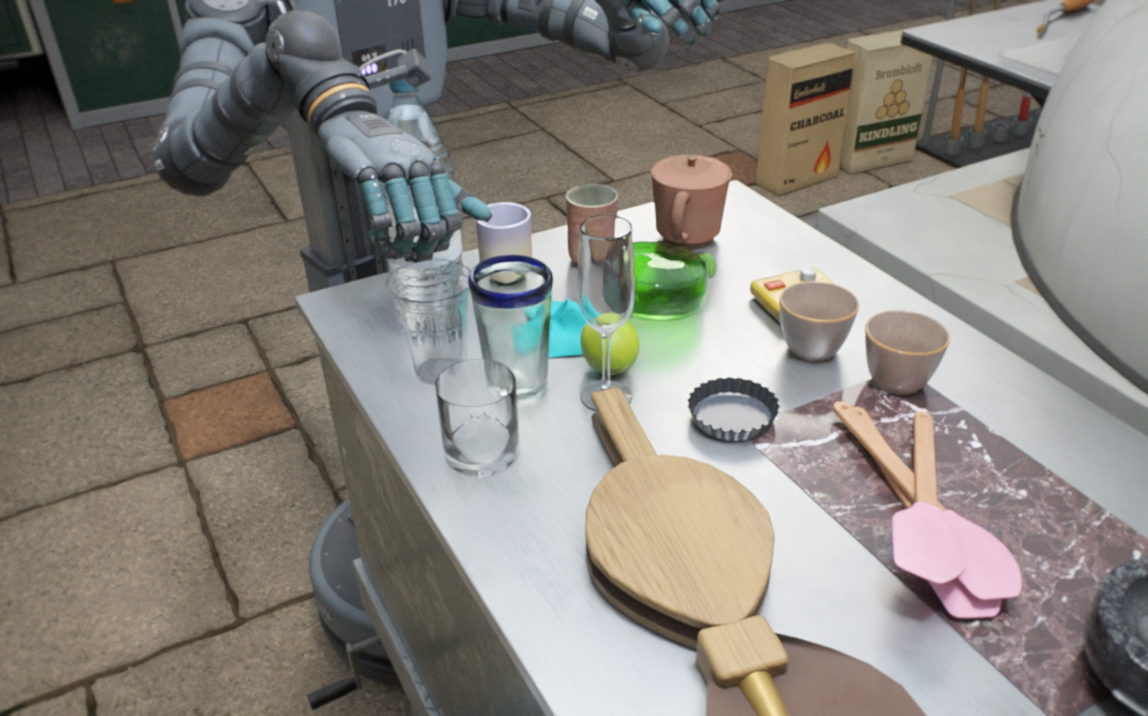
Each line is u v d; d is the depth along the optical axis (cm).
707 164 135.5
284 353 294.5
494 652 95.0
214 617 213.8
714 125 434.5
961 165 393.4
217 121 94.8
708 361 117.2
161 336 302.2
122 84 434.6
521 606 87.3
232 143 96.5
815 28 546.3
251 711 194.5
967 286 131.0
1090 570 90.0
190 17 120.1
